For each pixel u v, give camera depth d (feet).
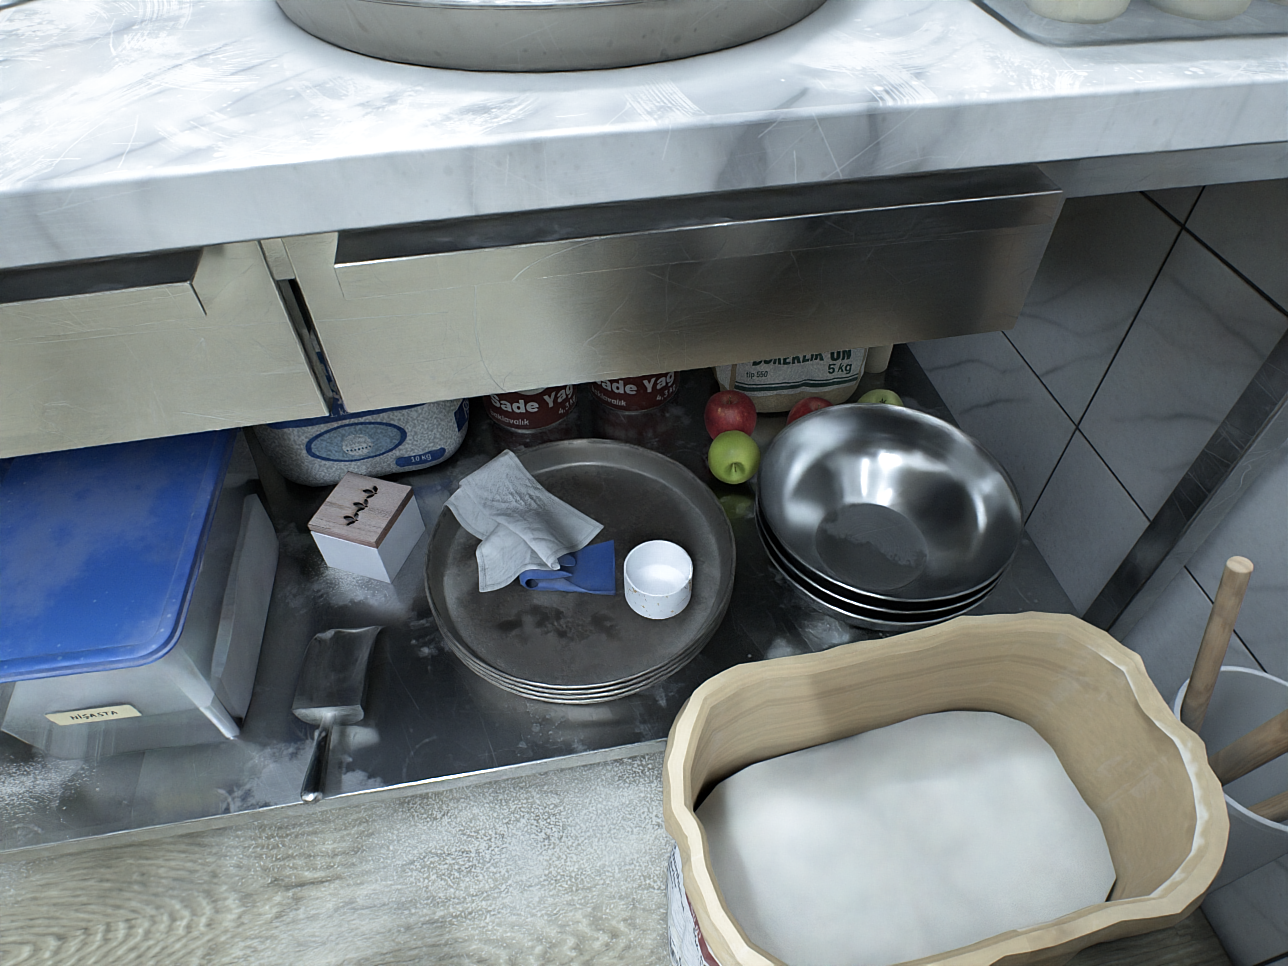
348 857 3.295
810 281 1.599
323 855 3.300
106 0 1.665
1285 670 2.605
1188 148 1.422
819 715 2.411
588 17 1.255
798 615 3.422
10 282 1.263
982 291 1.699
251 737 3.067
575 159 1.232
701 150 1.259
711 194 1.419
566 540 3.502
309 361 1.529
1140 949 3.032
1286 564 2.550
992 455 3.338
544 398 4.060
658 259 1.383
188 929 3.109
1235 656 2.804
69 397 1.479
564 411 4.219
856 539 3.495
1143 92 1.320
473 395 1.656
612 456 3.839
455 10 1.245
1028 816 2.422
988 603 3.453
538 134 1.202
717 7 1.312
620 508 3.684
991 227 1.460
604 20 1.265
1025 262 1.662
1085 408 3.431
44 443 1.544
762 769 2.577
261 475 3.999
